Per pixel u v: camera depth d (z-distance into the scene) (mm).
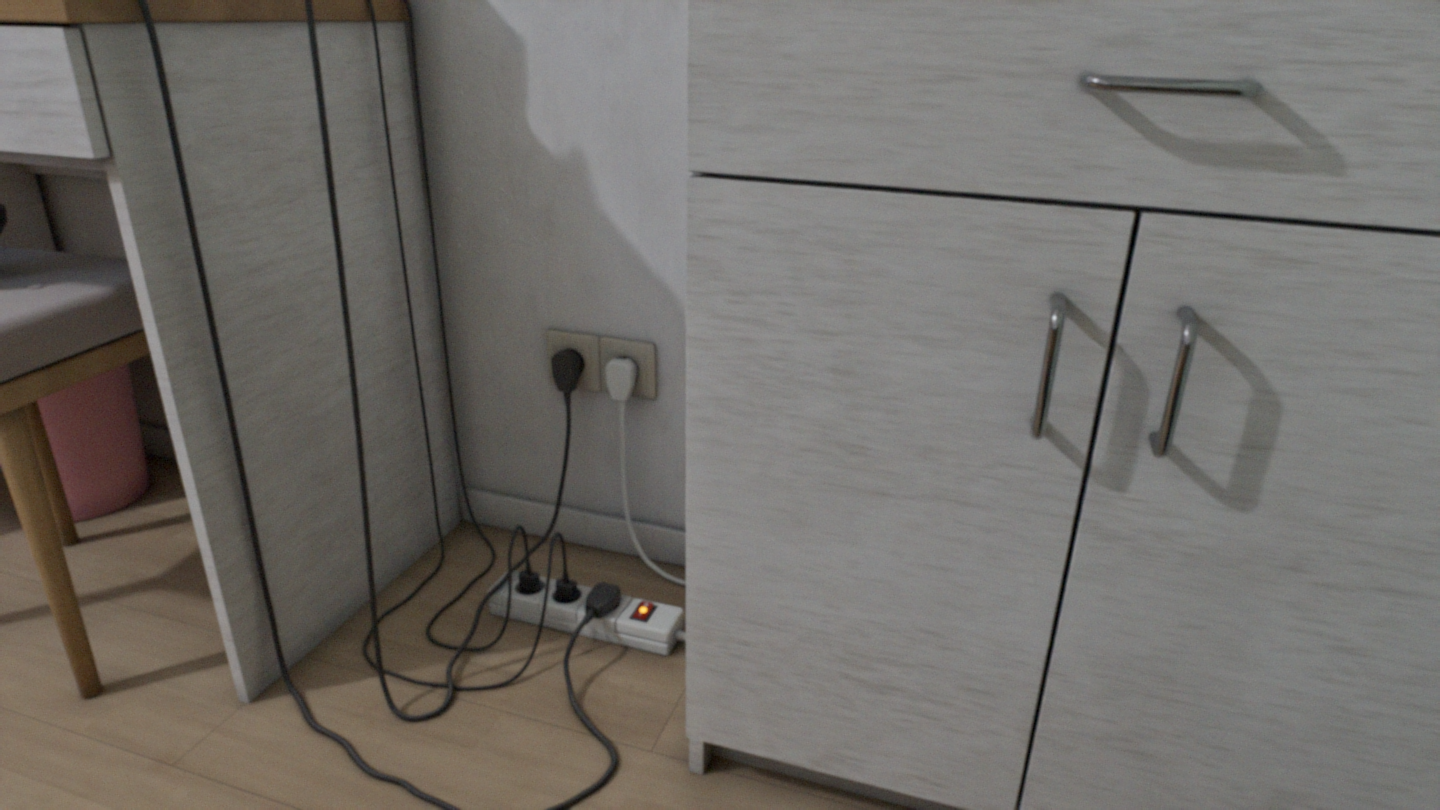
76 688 1055
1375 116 542
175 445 910
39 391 928
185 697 1047
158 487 1498
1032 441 687
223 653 1119
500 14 1102
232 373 950
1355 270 577
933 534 744
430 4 1126
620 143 1116
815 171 662
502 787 937
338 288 1084
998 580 741
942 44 603
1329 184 563
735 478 784
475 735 1004
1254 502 652
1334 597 659
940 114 620
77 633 1013
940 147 628
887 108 630
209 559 962
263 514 1020
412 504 1289
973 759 817
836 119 644
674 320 1185
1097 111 589
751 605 830
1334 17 531
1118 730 759
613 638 1150
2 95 783
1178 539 680
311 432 1075
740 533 804
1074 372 658
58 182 1441
